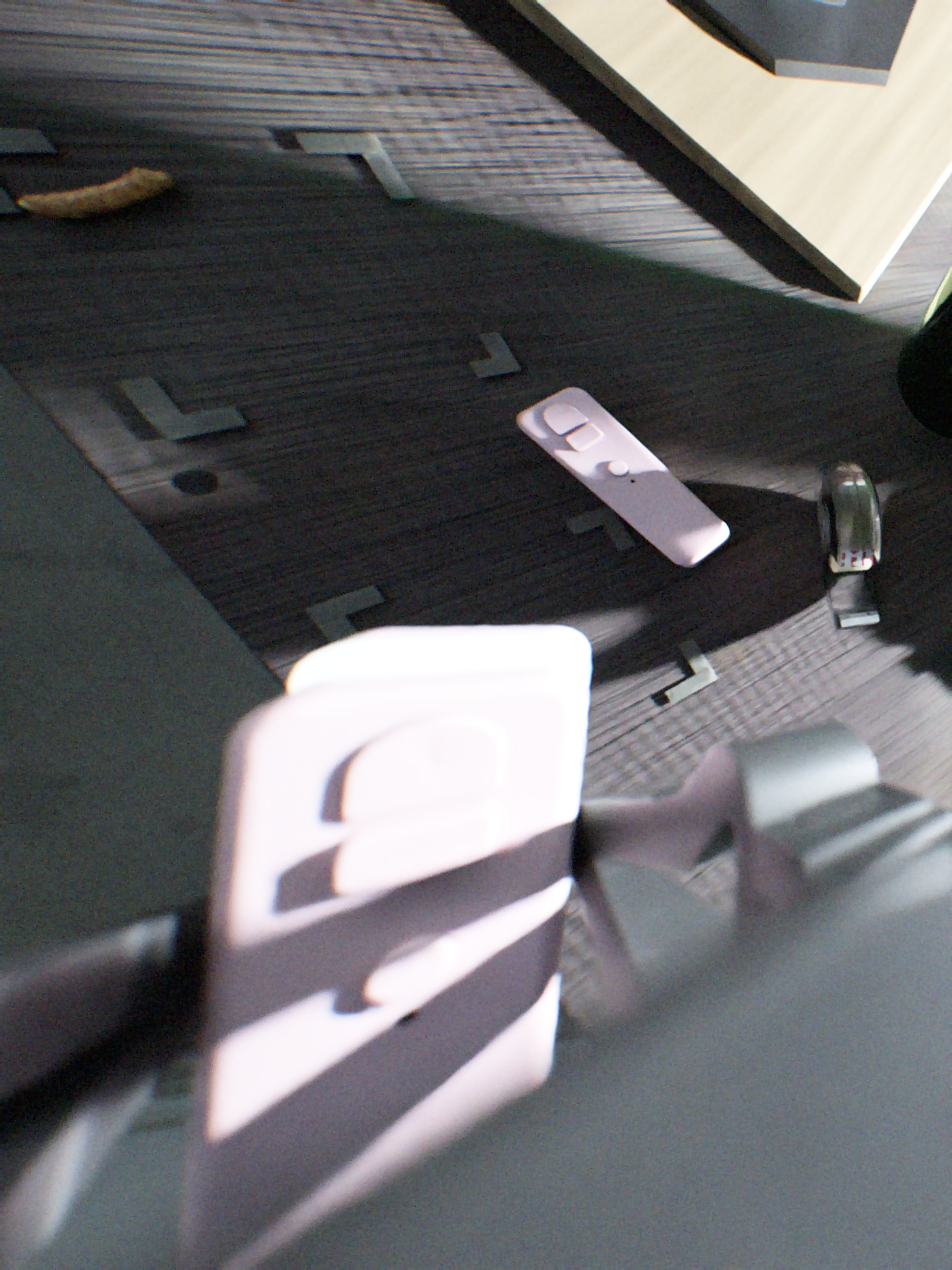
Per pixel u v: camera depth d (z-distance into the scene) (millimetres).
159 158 152
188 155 155
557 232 205
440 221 186
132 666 487
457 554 183
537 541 196
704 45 228
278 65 166
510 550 191
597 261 212
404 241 180
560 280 205
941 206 316
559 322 204
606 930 66
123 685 483
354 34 176
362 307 173
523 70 202
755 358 246
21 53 140
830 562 237
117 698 481
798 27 245
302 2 170
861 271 266
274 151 164
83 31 146
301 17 169
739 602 235
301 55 169
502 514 190
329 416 168
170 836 493
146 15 152
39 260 139
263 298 161
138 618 490
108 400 144
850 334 276
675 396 226
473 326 189
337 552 167
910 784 279
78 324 142
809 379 261
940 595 298
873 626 273
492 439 190
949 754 295
